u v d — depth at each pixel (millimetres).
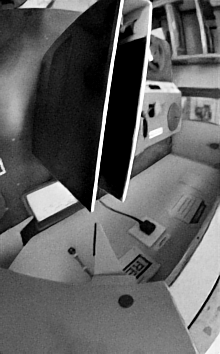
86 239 408
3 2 185
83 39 131
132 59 138
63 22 261
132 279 65
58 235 429
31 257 355
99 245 104
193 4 807
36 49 259
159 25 1308
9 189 339
